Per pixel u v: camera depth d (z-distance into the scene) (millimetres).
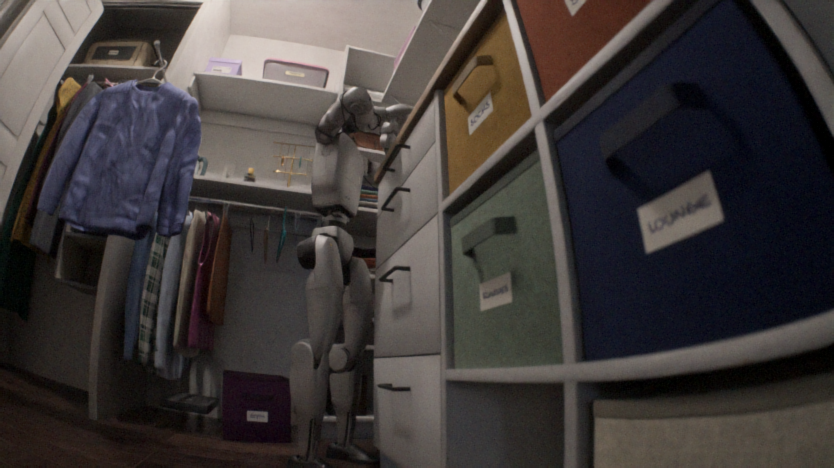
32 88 976
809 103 272
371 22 2280
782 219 156
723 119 204
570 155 385
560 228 381
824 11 147
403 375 773
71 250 1173
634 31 287
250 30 2241
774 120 161
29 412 587
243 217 1861
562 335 352
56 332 1242
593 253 337
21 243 1082
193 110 1183
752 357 160
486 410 586
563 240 374
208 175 1878
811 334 121
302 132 2162
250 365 1635
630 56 314
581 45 370
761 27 228
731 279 192
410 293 799
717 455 166
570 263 366
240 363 1619
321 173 1221
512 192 498
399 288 875
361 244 2075
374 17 2240
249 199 1732
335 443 1106
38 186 1050
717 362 186
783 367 272
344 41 2433
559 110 410
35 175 1096
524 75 475
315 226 1995
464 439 554
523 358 421
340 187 1206
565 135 395
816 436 99
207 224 1428
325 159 1235
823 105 120
